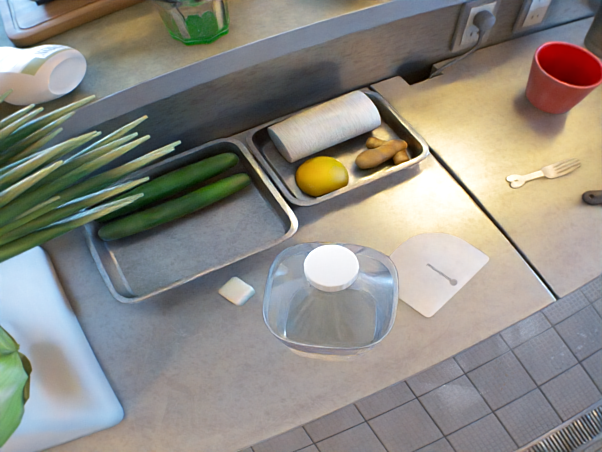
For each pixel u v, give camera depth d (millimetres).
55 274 610
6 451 405
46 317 506
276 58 585
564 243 604
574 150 663
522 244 607
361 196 648
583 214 620
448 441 1207
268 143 690
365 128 648
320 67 640
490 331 563
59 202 315
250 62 544
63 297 590
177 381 557
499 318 569
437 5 576
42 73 432
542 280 592
